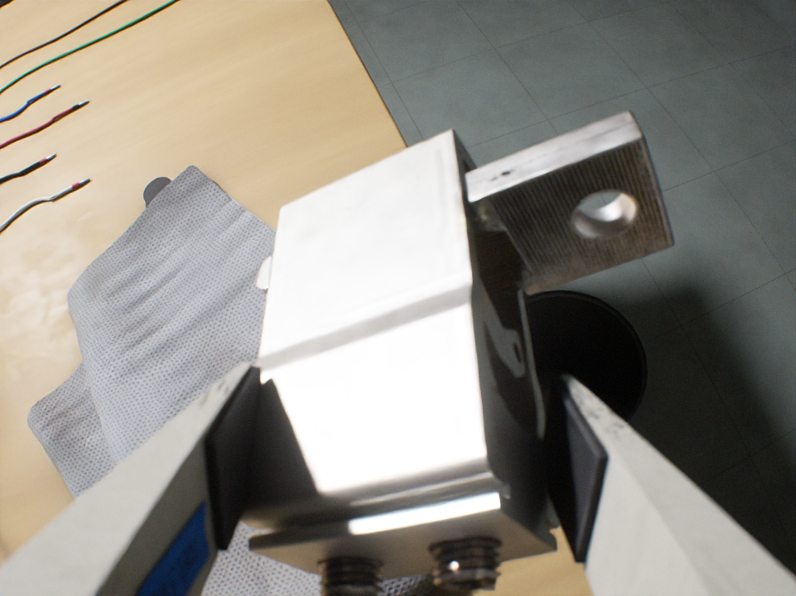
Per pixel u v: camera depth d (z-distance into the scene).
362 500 0.096
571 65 1.507
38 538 0.057
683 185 1.296
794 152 1.288
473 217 0.125
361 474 0.096
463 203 0.122
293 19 0.428
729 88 1.403
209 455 0.088
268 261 0.145
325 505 0.098
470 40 1.602
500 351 0.115
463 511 0.088
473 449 0.088
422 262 0.118
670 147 1.347
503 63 1.543
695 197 1.277
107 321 0.319
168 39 0.448
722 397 1.078
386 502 0.096
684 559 0.059
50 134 0.424
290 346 0.124
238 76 0.408
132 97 0.422
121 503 0.066
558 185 0.117
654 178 0.115
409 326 0.108
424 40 1.628
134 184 0.379
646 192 0.118
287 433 0.109
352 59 0.396
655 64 1.471
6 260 0.373
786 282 1.152
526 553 0.107
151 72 0.431
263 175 0.362
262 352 0.128
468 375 0.096
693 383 1.101
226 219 0.350
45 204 0.389
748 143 1.319
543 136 1.414
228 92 0.402
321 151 0.363
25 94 0.460
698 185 1.290
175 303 0.330
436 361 0.101
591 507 0.089
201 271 0.337
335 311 0.123
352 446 0.100
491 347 0.113
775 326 1.116
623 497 0.079
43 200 0.389
